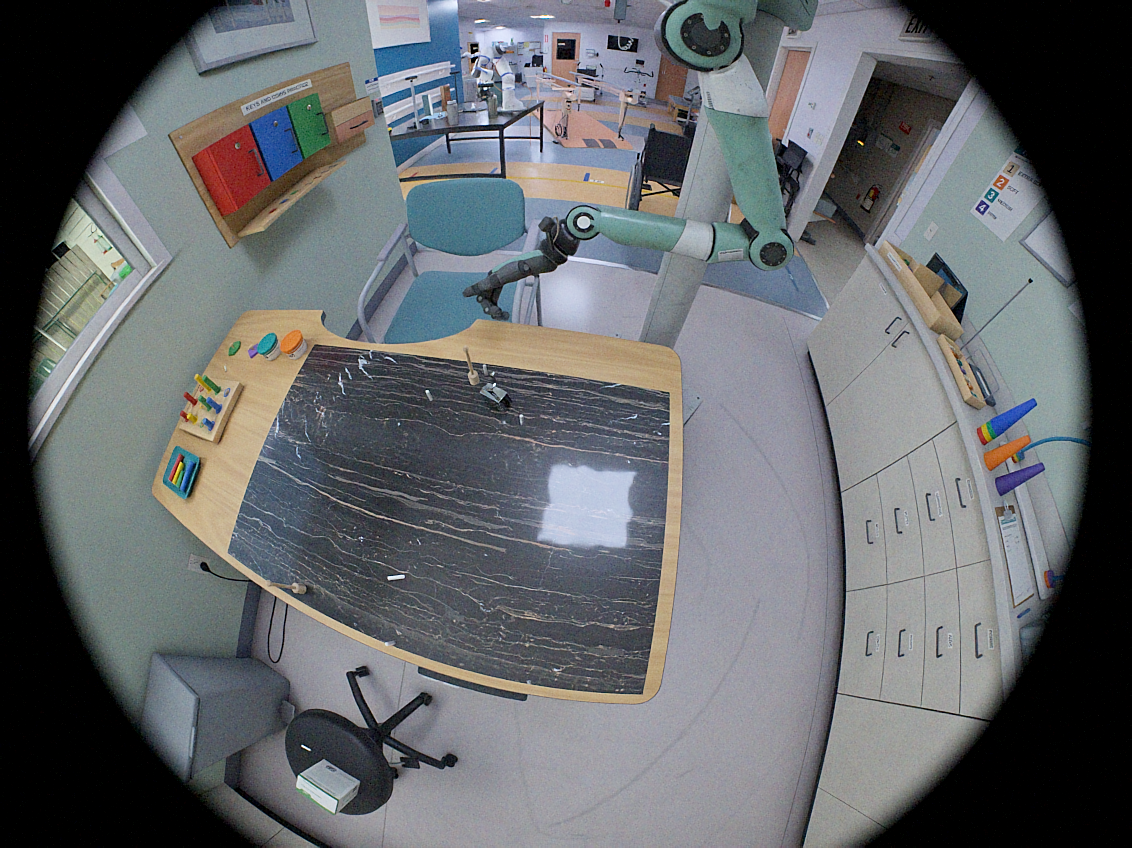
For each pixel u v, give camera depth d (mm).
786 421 1570
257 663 784
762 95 283
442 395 688
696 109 4759
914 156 1723
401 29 1738
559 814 646
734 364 1741
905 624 609
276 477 570
